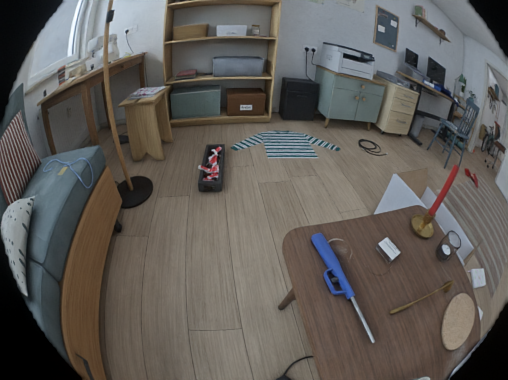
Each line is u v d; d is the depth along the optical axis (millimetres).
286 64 1872
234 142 1599
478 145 2946
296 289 346
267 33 1616
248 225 993
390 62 1950
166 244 852
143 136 1227
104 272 657
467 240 733
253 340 569
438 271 346
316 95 1905
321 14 1549
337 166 1450
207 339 550
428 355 170
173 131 1708
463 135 1398
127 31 1231
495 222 979
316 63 1903
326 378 198
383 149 1761
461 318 200
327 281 349
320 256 404
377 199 1200
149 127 1198
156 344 482
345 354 234
